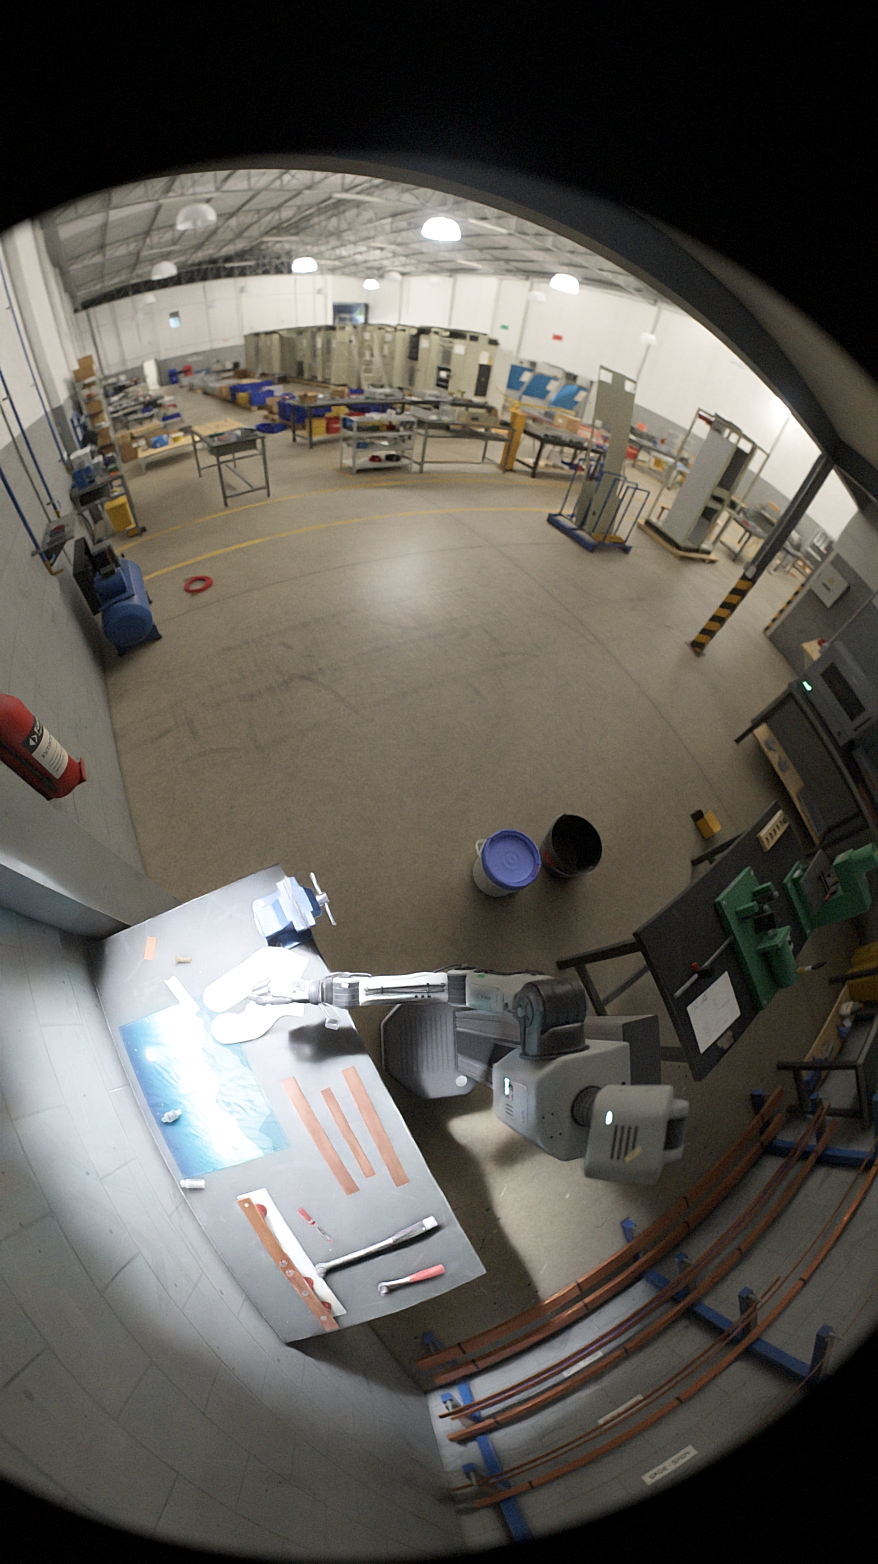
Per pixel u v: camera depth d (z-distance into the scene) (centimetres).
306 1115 100.2
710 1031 111.4
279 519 350.1
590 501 318.0
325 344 614.8
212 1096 101.5
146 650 275.9
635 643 294.3
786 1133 140.8
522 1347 104.9
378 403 406.8
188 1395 31.2
